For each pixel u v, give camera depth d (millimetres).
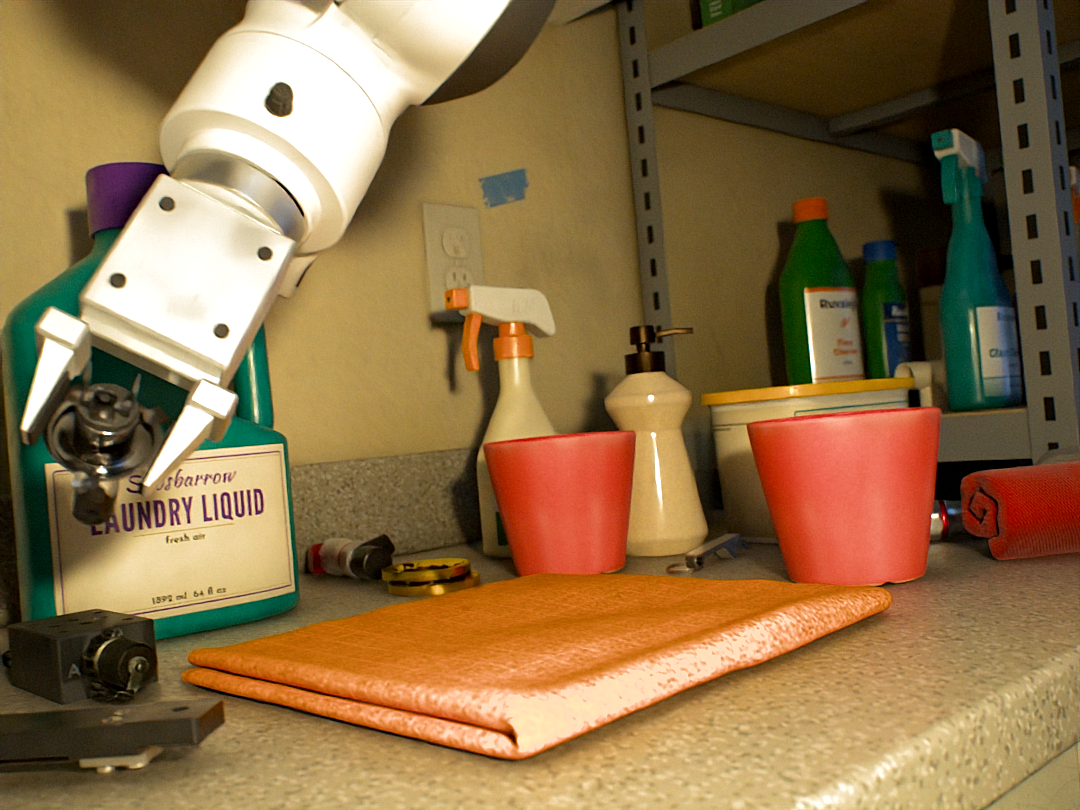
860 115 1420
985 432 886
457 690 342
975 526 634
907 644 429
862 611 467
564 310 1093
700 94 1262
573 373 1096
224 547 614
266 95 408
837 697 362
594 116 1147
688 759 311
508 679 373
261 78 411
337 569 795
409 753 341
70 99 761
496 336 1026
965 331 963
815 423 557
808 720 339
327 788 313
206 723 342
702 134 1279
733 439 790
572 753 326
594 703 338
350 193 434
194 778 334
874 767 293
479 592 568
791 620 425
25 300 586
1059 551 615
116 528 579
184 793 320
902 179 1622
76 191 759
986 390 957
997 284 982
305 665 410
